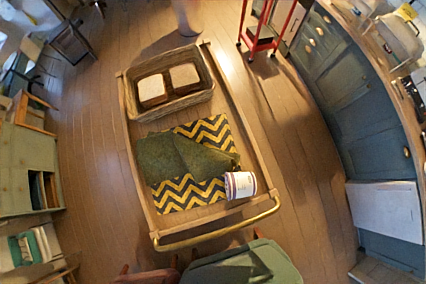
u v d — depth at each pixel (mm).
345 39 770
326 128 1464
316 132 1455
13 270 502
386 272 757
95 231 1251
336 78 1048
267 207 1320
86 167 1384
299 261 1203
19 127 842
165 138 537
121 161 1399
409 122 528
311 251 1220
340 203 1308
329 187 1344
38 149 1078
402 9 426
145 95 522
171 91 586
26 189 811
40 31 1649
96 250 1207
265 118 1479
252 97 1522
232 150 542
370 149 923
